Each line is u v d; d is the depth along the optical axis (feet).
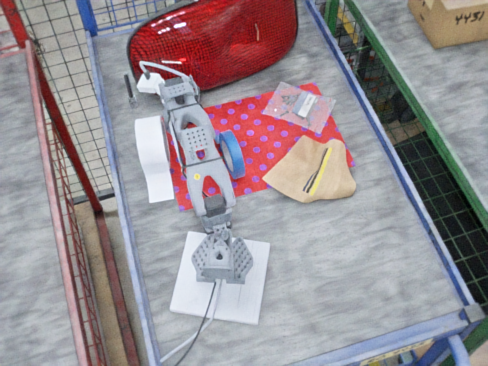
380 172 3.703
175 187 3.667
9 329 3.172
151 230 3.506
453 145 3.810
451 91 4.075
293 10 4.077
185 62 4.005
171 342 3.119
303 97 3.952
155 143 3.477
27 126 3.980
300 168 3.680
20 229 3.527
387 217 3.519
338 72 4.195
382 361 6.070
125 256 6.830
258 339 3.118
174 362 3.058
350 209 3.557
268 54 4.251
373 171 3.709
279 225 3.506
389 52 4.209
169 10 3.688
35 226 3.537
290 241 3.445
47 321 3.196
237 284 3.263
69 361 3.068
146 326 3.104
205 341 3.119
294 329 3.145
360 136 3.867
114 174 3.660
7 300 3.269
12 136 3.935
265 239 3.456
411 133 6.927
